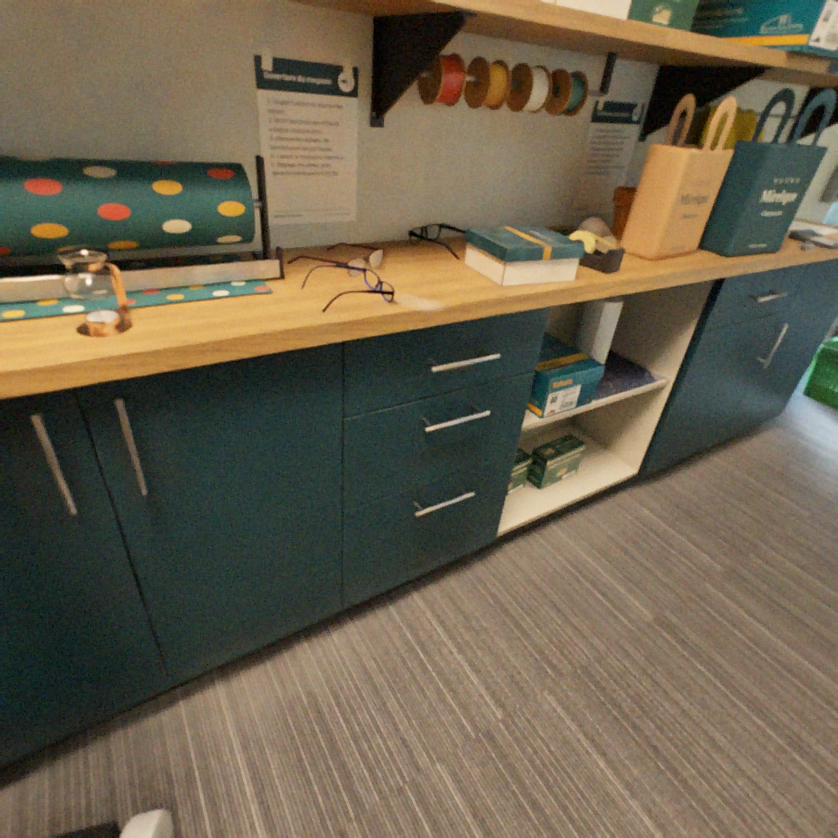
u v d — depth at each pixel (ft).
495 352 3.676
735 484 6.787
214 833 3.246
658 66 4.762
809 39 3.851
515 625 4.688
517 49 3.942
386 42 3.304
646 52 3.748
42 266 3.001
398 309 2.941
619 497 6.346
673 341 5.406
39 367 2.089
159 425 2.603
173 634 3.378
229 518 3.143
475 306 3.200
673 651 4.612
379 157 3.789
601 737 3.933
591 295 3.755
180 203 2.715
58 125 2.778
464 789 3.559
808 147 4.470
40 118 2.730
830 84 5.526
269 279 3.167
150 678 3.468
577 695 4.190
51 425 2.329
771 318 5.876
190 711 3.820
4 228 2.393
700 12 4.397
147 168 2.666
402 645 4.419
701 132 5.329
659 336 5.530
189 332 2.458
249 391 2.781
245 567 3.423
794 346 6.681
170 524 2.936
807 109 4.220
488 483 4.470
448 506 4.322
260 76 3.136
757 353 6.166
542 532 5.718
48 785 3.393
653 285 4.110
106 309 2.558
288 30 3.105
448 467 4.055
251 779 3.496
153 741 3.637
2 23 2.512
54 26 2.600
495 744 3.819
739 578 5.414
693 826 3.522
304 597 3.911
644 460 6.137
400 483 3.841
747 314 5.504
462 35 3.669
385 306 2.962
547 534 5.699
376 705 3.976
